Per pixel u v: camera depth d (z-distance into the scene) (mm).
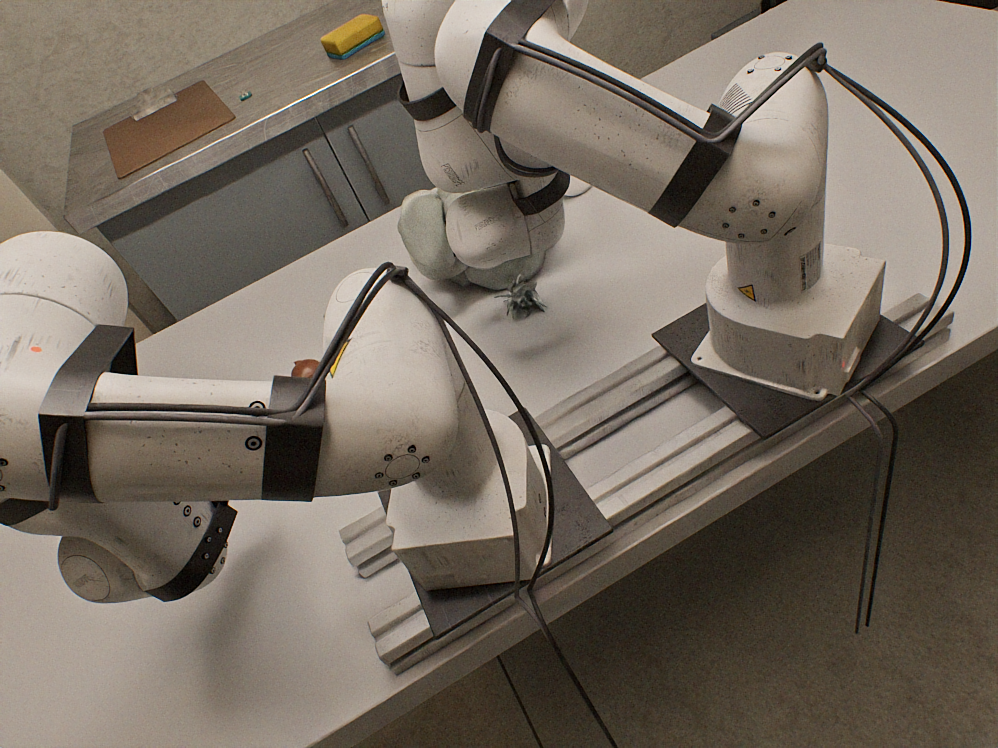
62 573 539
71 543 532
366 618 661
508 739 1232
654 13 1954
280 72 1336
